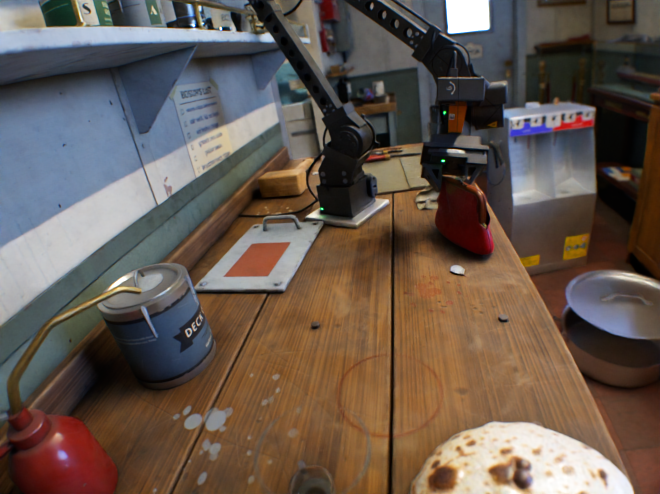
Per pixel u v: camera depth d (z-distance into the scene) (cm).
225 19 70.0
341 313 52.3
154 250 64.4
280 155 129.6
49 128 44.3
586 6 269.6
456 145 60.7
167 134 70.0
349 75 325.4
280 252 70.4
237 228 86.9
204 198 82.1
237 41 63.2
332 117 73.3
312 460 33.6
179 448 36.5
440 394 37.7
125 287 33.5
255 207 98.0
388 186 94.6
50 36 26.6
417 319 48.6
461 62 58.5
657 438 106.9
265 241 76.0
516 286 51.2
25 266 40.4
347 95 254.7
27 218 41.0
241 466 34.0
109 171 54.9
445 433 33.7
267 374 44.2
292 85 247.1
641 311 124.8
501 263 56.7
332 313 52.7
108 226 54.1
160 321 40.7
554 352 39.7
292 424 37.4
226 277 65.2
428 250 63.8
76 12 29.8
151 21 47.6
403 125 339.3
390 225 75.2
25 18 39.8
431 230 70.2
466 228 59.3
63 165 46.5
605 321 125.5
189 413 40.5
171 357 42.8
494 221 69.3
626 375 123.6
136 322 39.6
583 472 23.3
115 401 43.5
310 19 213.1
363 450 33.7
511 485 23.7
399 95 327.4
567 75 297.6
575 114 168.1
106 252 52.9
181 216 73.1
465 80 51.0
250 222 89.0
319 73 72.2
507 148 175.6
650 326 118.6
